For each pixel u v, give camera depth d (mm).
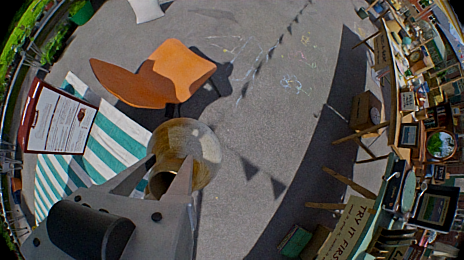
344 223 651
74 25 1081
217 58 1274
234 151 1202
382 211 496
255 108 1261
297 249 1070
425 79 2266
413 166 606
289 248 1063
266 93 1289
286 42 1393
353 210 646
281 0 1501
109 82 434
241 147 1212
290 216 1196
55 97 204
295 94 1325
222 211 1137
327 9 1631
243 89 1268
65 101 247
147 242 50
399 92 645
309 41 1440
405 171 444
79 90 406
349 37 1598
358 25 1725
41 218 269
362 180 1337
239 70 1284
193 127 273
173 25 1267
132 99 463
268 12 1430
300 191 1231
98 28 1154
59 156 361
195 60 798
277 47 1368
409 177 418
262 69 1313
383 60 820
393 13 1172
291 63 1364
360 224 543
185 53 797
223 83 1253
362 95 1268
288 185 1224
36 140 158
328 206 928
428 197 371
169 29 1257
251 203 1171
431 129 482
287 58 1365
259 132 1243
